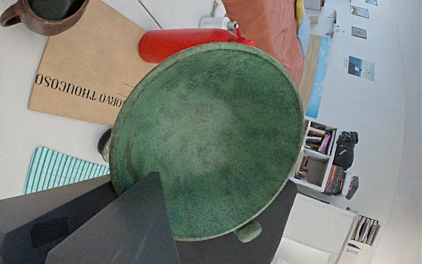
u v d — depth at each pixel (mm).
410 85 1740
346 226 1411
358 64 2374
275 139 133
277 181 128
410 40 1695
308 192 2153
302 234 1562
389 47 2200
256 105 135
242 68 106
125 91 365
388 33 2260
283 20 1748
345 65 2462
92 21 253
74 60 251
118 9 289
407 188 1373
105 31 282
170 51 311
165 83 107
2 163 173
